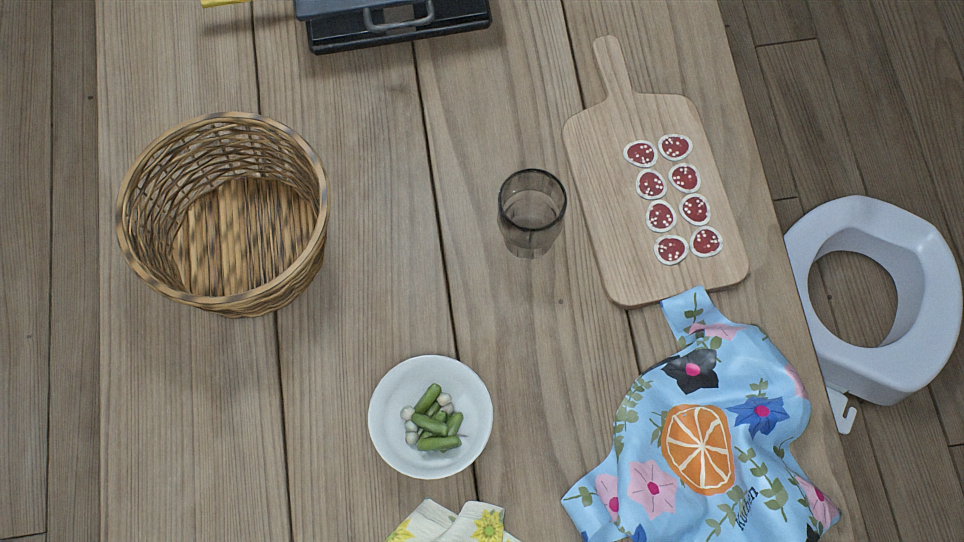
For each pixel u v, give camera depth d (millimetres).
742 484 1038
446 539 1043
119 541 1074
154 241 1200
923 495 1819
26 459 1853
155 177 1127
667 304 1129
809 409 1077
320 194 1079
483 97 1270
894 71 2146
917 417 1870
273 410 1124
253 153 1177
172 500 1089
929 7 2200
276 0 1325
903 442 1854
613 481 1090
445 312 1164
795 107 2112
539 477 1095
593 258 1188
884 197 2034
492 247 1194
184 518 1082
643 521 1016
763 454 1037
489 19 1281
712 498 1083
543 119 1258
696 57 1289
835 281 1970
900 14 2195
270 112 1263
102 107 1268
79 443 1863
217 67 1288
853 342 1924
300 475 1097
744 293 1171
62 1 2221
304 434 1113
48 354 1927
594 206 1193
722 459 1064
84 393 1897
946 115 2103
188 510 1085
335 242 1198
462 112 1262
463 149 1243
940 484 1826
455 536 1044
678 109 1240
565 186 1223
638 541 1008
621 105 1243
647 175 1204
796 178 2052
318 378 1137
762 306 1165
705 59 1288
